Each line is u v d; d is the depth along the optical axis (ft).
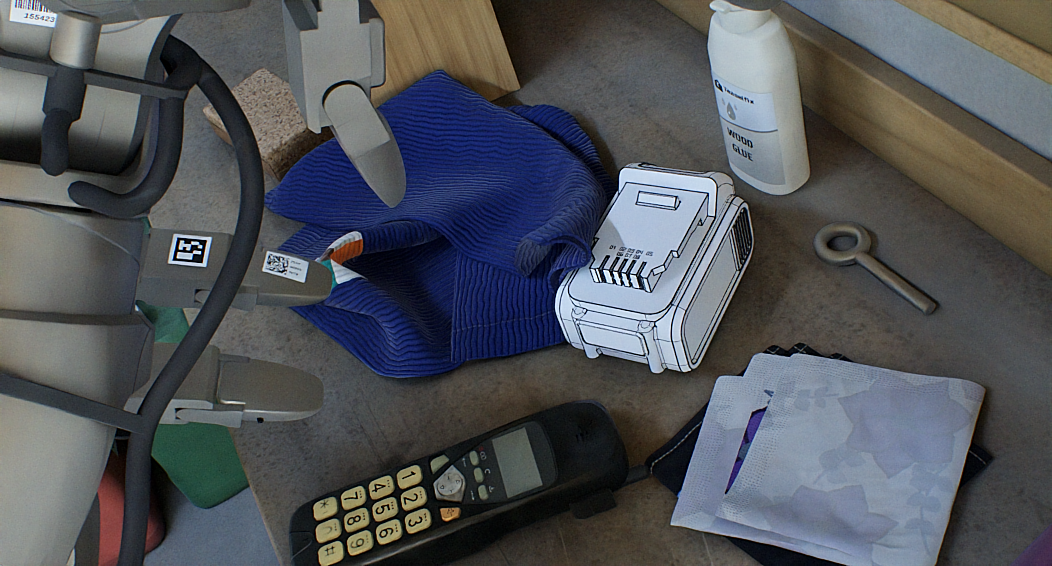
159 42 0.975
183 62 0.992
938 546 1.567
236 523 5.654
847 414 1.760
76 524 0.976
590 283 1.920
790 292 2.004
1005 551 1.565
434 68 2.581
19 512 0.945
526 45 2.813
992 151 1.833
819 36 2.176
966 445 1.658
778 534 1.633
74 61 0.921
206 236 1.540
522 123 2.405
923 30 1.923
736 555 1.677
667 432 1.869
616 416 1.922
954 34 1.850
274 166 2.653
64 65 0.922
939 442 1.668
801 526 1.622
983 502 1.624
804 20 2.225
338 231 2.455
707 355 1.958
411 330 2.076
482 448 1.825
